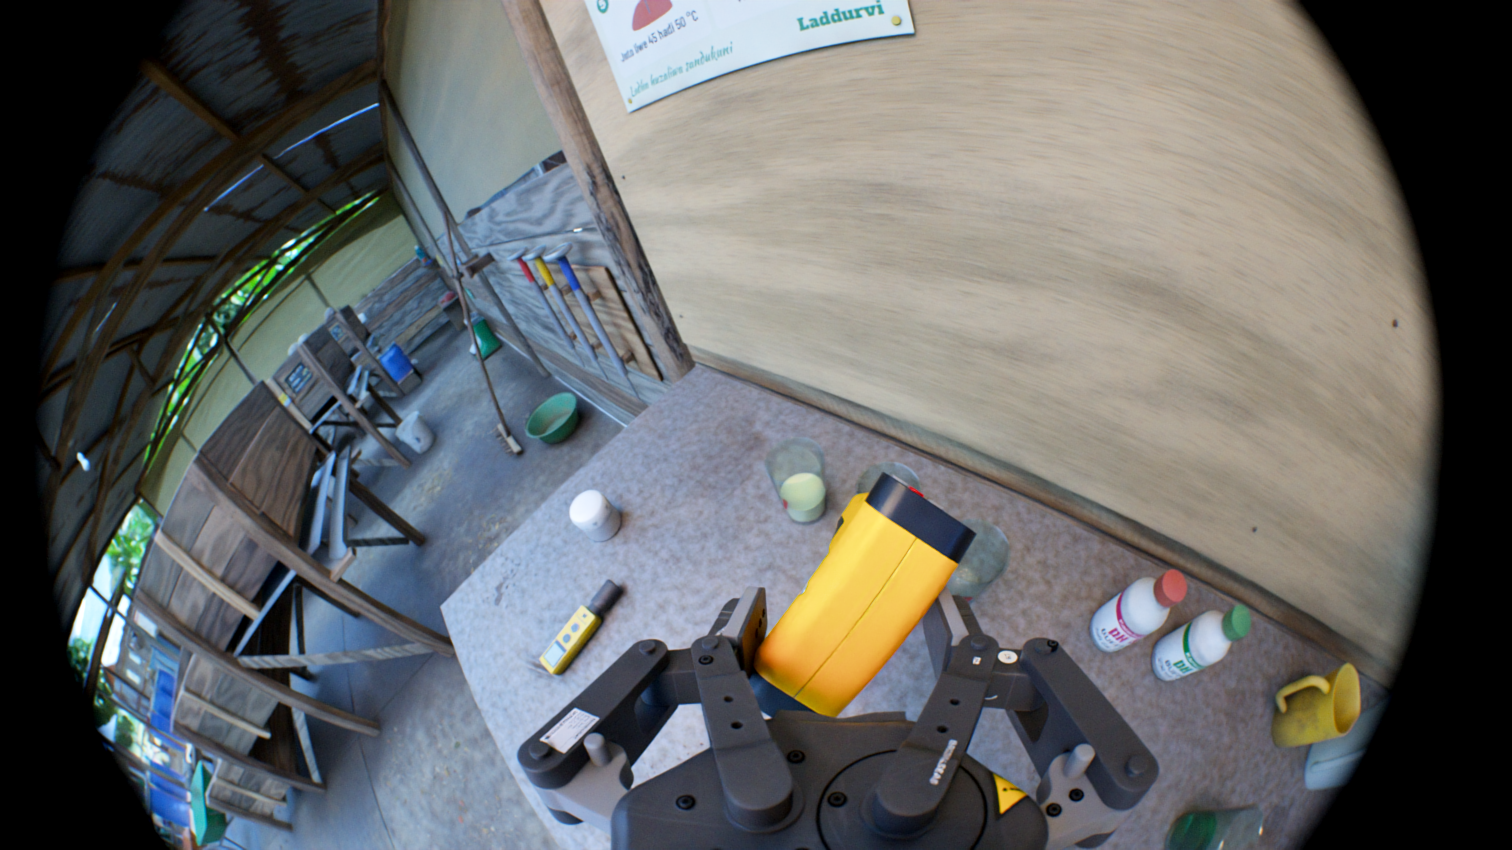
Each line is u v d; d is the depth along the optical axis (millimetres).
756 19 249
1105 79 120
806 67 272
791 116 326
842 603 117
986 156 236
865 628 114
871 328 471
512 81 570
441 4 438
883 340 471
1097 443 322
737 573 482
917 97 236
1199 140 91
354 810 684
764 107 335
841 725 71
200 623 383
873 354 500
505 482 2020
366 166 2337
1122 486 319
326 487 1116
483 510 1911
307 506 1068
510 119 689
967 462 524
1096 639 271
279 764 570
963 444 508
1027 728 68
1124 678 235
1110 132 146
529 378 2806
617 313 1001
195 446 2166
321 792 687
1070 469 370
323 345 1980
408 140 1375
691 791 56
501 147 822
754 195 440
